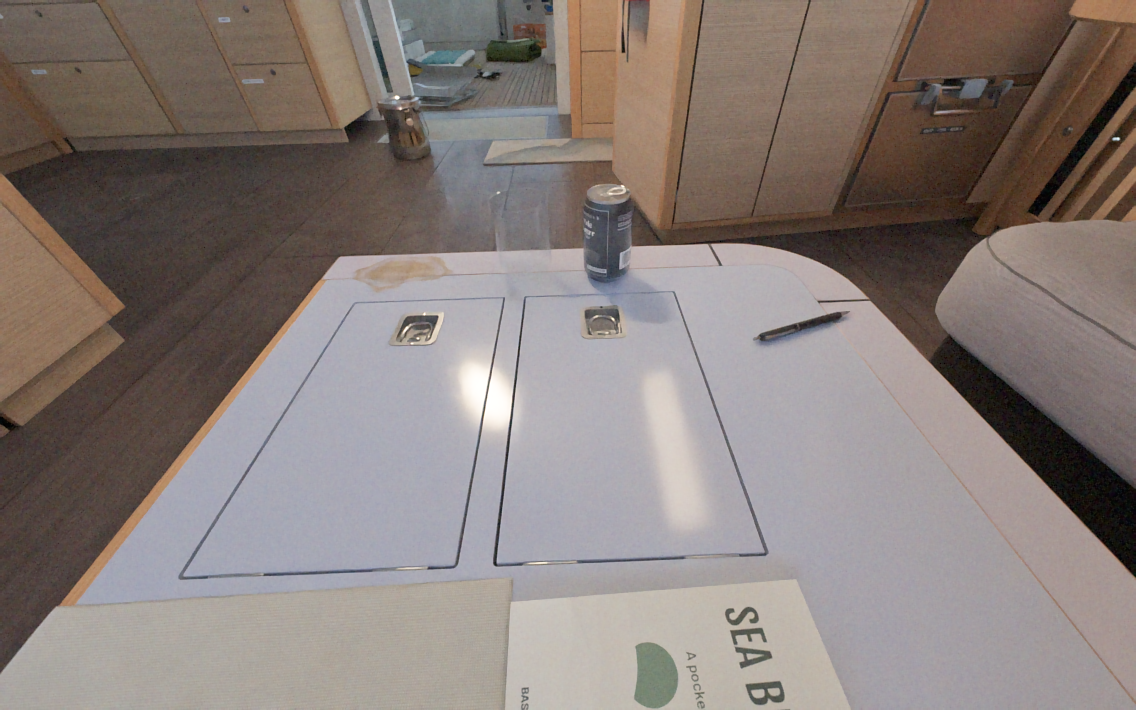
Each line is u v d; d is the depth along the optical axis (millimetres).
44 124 2338
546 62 4707
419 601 284
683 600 269
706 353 465
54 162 2332
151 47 2147
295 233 1599
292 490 350
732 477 350
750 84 1123
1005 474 346
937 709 238
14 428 912
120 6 2036
